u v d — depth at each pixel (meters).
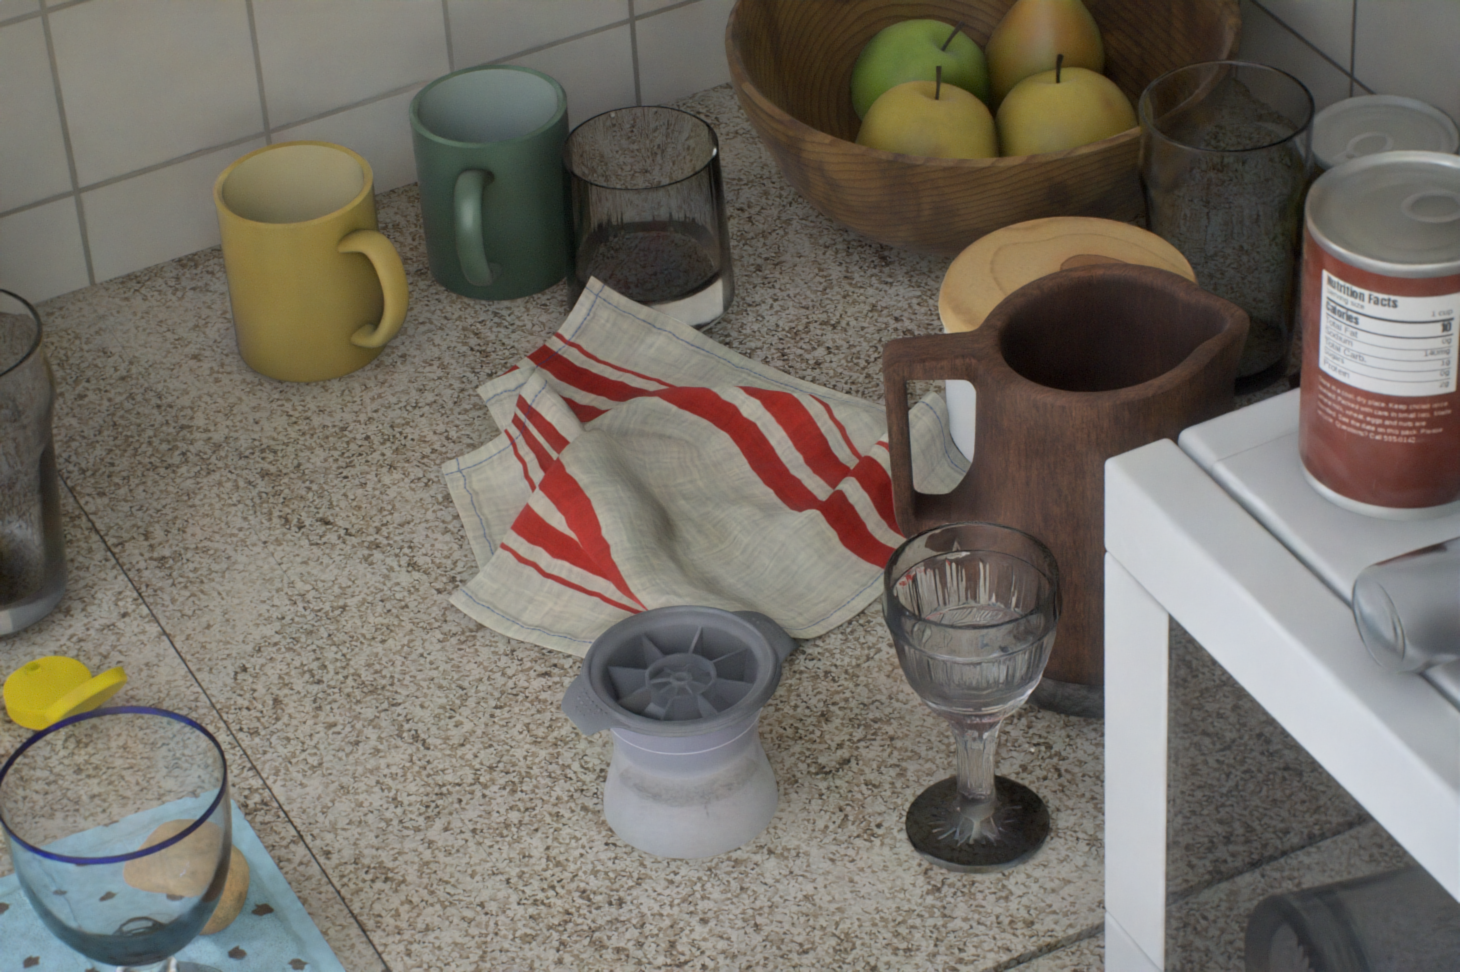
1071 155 2.040
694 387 2.022
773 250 2.169
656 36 2.268
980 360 1.784
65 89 2.112
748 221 2.193
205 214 2.192
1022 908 1.755
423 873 1.796
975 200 2.054
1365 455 1.469
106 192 2.156
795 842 1.797
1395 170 1.470
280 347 2.083
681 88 2.295
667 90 2.291
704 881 1.781
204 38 2.134
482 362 2.103
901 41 2.178
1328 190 1.463
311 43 2.166
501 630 1.924
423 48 2.201
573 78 2.257
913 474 1.978
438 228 2.131
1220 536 1.483
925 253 2.116
